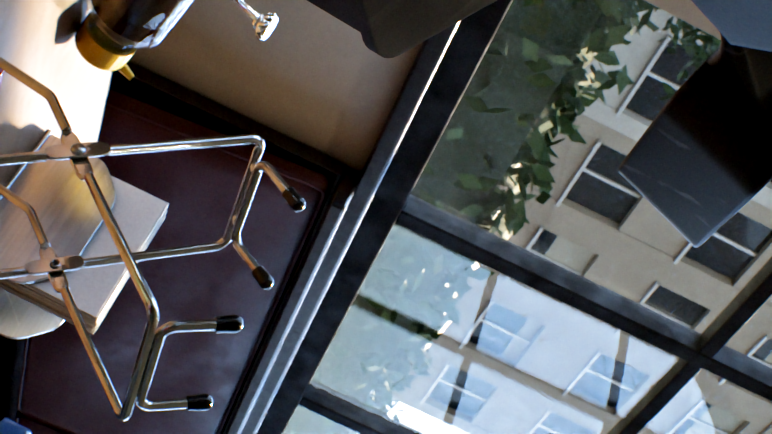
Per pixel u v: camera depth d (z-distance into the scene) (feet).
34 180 2.285
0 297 2.318
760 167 0.675
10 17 1.841
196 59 5.011
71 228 2.241
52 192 2.281
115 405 1.683
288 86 4.960
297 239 5.293
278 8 4.689
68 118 2.498
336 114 4.986
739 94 0.679
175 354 6.161
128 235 2.293
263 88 5.010
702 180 0.719
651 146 0.741
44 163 2.321
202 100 5.107
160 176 5.156
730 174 0.691
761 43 0.310
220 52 4.943
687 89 0.687
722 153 0.687
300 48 4.798
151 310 1.508
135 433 6.837
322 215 5.296
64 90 2.364
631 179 0.790
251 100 5.079
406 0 0.550
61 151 1.657
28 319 2.308
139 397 1.636
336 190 5.025
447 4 0.574
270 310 5.718
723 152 0.686
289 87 4.962
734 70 0.668
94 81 2.572
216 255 5.480
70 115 2.503
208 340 5.971
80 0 2.180
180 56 5.027
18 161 1.620
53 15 2.060
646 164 0.761
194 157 5.050
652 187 0.775
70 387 6.621
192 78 5.095
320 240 5.145
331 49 4.752
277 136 5.115
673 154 0.726
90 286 2.185
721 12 0.307
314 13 4.652
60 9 2.084
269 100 5.047
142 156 5.100
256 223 5.259
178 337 6.041
